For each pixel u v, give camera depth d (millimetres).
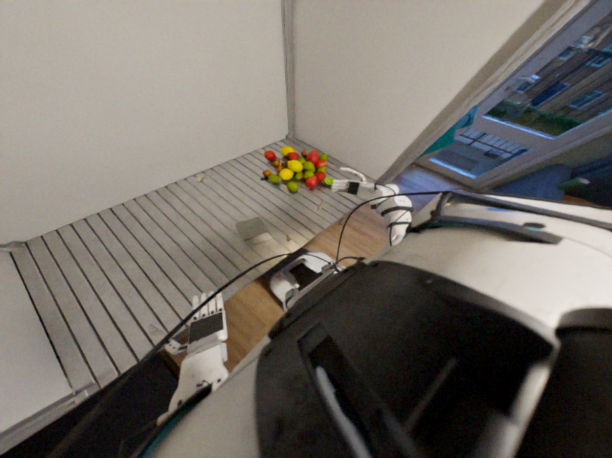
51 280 528
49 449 802
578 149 1229
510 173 1583
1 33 297
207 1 408
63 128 431
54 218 585
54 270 544
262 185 786
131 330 473
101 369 428
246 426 52
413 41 399
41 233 598
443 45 375
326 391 73
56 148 452
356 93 576
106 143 508
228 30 472
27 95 362
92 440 824
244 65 564
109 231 624
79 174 528
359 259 185
